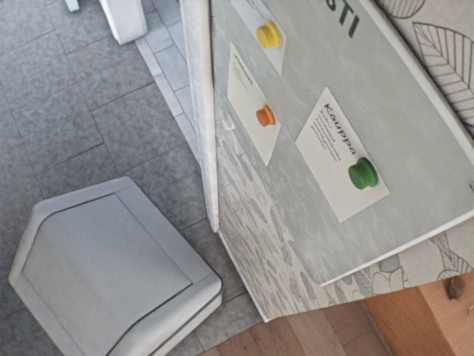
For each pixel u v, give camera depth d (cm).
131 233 97.8
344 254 45.9
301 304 85.0
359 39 25.7
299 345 161.9
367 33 24.7
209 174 109.7
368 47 25.2
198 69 66.0
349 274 50.0
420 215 28.3
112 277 86.2
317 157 40.7
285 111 43.1
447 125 21.8
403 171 27.9
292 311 98.6
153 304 87.5
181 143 183.9
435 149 23.7
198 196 177.7
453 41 19.8
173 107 188.4
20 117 186.1
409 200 28.8
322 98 34.1
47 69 192.9
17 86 190.3
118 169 180.1
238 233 123.1
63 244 86.4
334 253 48.9
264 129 52.3
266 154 56.4
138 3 179.2
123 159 181.4
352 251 43.3
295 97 39.2
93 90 190.2
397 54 23.0
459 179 22.8
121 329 82.7
